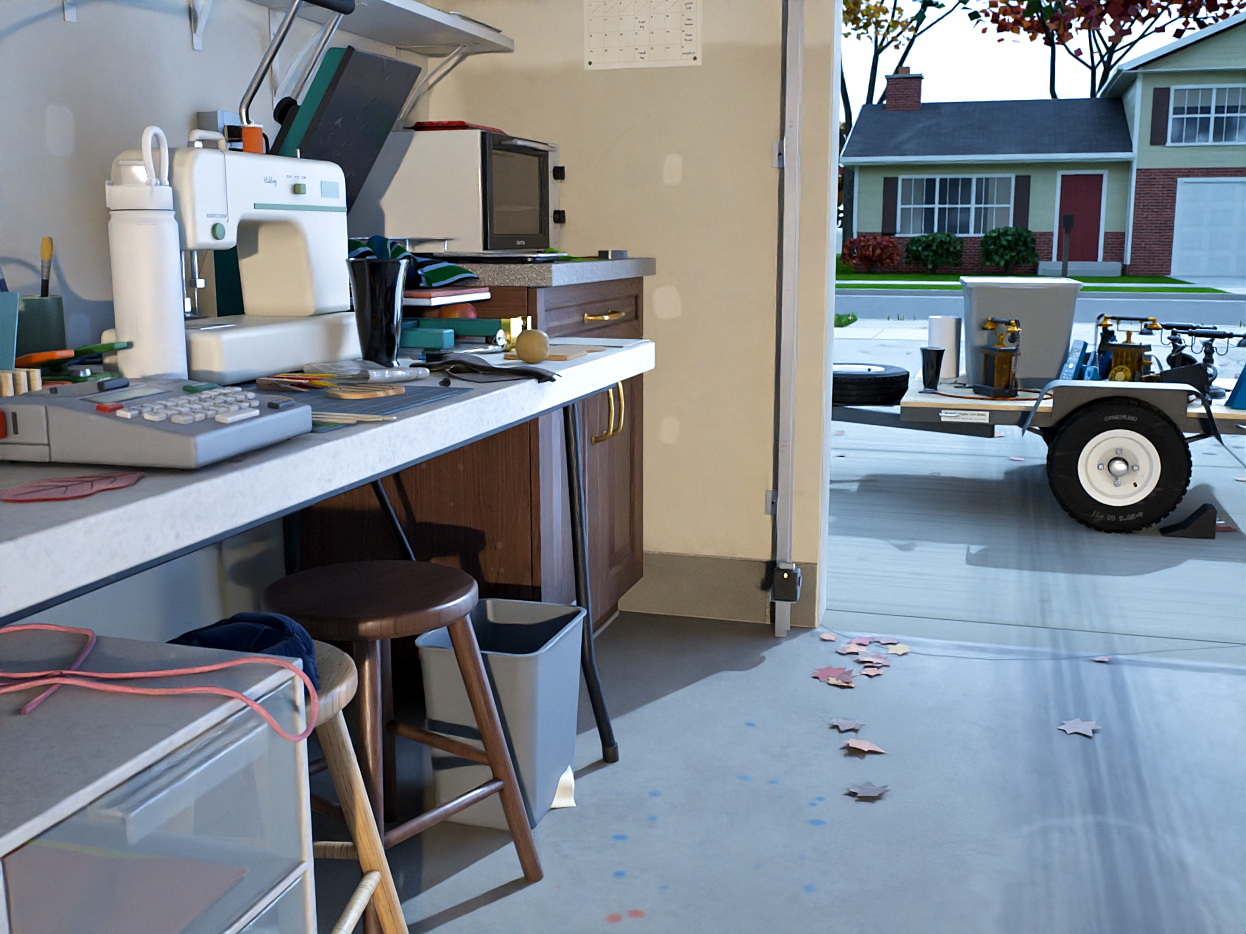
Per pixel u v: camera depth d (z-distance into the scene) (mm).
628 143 2878
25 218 1783
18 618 832
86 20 1878
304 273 1689
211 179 1461
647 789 2089
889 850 1877
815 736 2308
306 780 1091
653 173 2873
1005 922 1677
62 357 1232
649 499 3015
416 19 2470
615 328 2696
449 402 1362
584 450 2548
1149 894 1746
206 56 2165
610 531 2753
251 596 2387
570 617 2108
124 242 1350
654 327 2937
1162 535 3828
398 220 2546
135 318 1365
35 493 872
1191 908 1708
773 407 2886
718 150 2820
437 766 1952
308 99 1893
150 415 976
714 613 3014
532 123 2938
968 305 4504
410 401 1349
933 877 1797
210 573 2256
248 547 2369
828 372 2888
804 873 1811
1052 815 1987
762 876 1803
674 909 1715
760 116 2779
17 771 845
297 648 1295
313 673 1298
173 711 953
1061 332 4362
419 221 2532
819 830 1942
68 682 997
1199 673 2629
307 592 1670
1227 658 2720
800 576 2789
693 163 2842
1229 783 2099
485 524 2341
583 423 2537
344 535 2436
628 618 3025
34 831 776
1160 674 2624
